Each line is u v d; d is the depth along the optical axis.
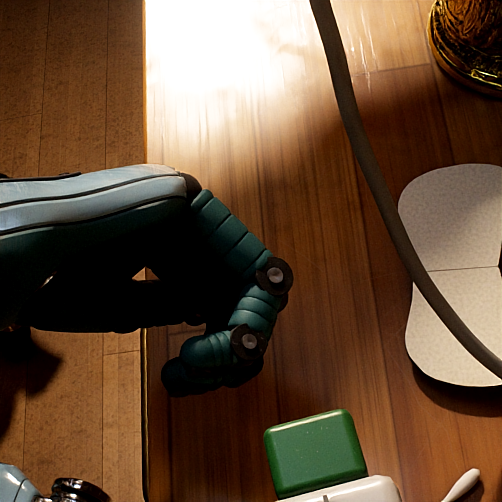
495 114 0.448
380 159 0.444
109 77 1.560
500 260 0.409
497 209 0.413
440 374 0.379
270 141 0.458
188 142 0.465
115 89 1.545
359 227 0.427
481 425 0.373
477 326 0.387
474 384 0.374
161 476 0.381
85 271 0.338
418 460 0.370
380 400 0.385
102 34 1.612
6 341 1.290
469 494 0.360
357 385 0.389
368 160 0.318
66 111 1.536
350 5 0.496
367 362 0.394
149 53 0.499
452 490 0.358
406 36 0.480
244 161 0.455
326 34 0.285
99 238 0.313
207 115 0.472
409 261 0.342
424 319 0.392
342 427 0.184
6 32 1.650
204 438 0.387
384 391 0.386
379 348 0.396
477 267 0.400
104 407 1.263
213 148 0.461
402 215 0.419
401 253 0.341
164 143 0.467
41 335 1.332
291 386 0.393
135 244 0.338
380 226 0.426
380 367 0.392
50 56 1.604
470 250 0.405
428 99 0.458
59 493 0.936
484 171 0.424
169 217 0.322
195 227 0.332
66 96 1.552
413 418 0.379
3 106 1.562
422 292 0.349
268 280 0.333
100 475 1.215
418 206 0.420
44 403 1.278
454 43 0.453
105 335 1.317
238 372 0.334
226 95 0.477
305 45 0.486
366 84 0.468
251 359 0.323
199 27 0.503
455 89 0.459
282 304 0.350
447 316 0.353
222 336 0.323
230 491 0.374
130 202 0.315
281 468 0.182
